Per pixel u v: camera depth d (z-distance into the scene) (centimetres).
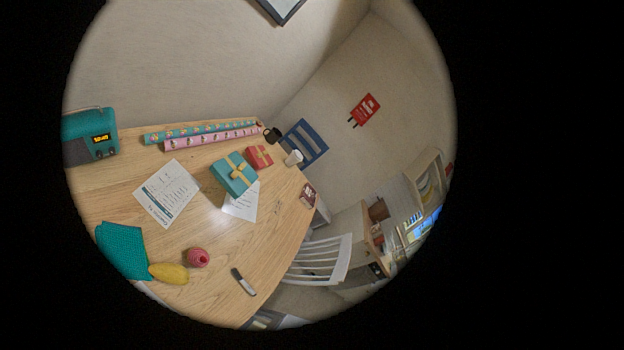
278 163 81.2
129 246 12.0
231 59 50.4
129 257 9.7
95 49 10.1
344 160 114.3
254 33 45.4
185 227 28.2
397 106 77.0
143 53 24.1
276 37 53.9
